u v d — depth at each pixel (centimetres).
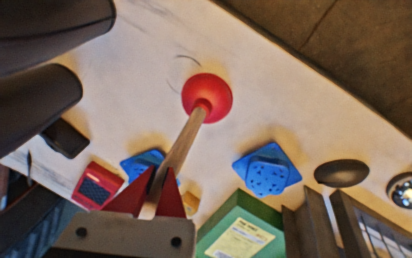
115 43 42.8
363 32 124.2
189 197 56.8
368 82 136.5
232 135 48.5
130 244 12.8
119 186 57.6
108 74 46.0
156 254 12.5
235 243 64.5
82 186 59.7
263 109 44.7
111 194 59.1
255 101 44.2
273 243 62.3
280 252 63.7
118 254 12.1
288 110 44.1
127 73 45.3
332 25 125.2
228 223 61.2
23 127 34.5
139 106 48.5
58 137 49.3
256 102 44.2
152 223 14.4
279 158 46.1
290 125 45.5
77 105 50.7
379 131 43.4
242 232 61.9
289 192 53.6
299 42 131.9
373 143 44.7
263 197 55.5
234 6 128.1
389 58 128.2
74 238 12.4
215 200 58.4
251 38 39.0
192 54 41.7
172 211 17.8
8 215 179.4
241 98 44.3
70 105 45.4
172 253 12.7
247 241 63.4
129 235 13.3
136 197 18.7
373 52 128.2
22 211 185.1
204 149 51.4
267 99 43.6
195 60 42.0
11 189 192.4
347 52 130.5
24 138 35.4
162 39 41.2
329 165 47.0
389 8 116.7
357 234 41.2
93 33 34.8
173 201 18.9
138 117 49.9
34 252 216.3
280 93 42.7
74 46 31.7
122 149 54.8
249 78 42.2
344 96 41.3
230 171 53.3
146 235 13.5
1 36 20.6
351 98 41.3
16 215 181.4
